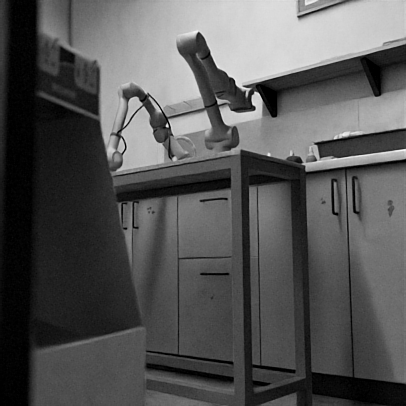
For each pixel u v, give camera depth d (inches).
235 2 124.87
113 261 32.27
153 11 141.81
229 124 123.36
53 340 31.69
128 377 29.12
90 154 33.60
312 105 110.36
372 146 83.47
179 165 70.70
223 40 126.28
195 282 97.23
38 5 14.05
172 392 68.21
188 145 130.39
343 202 80.56
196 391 65.63
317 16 111.15
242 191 63.37
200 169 67.76
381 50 93.81
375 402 78.51
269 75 107.97
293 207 73.83
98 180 33.20
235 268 62.97
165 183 86.51
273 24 117.81
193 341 96.52
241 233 62.76
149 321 103.63
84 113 31.96
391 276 75.29
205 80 69.72
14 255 13.00
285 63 115.16
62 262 33.68
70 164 34.12
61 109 32.47
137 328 30.46
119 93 95.66
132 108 144.14
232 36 124.69
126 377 28.94
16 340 12.88
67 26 163.34
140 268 106.20
